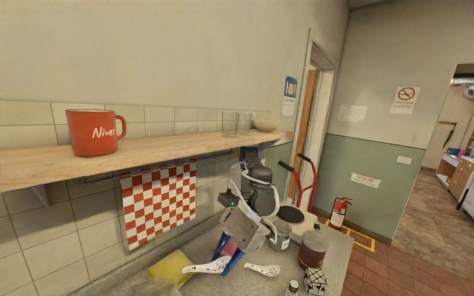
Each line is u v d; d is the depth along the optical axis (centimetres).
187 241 73.4
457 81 374.7
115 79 43.4
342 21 179.5
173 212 57.1
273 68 98.1
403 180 180.1
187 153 43.6
